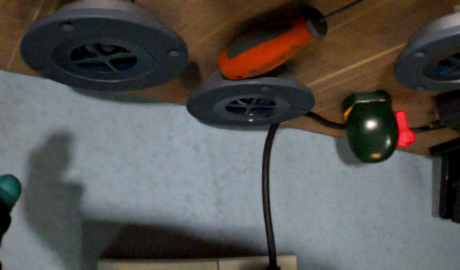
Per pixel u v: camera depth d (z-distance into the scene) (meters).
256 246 0.394
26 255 0.272
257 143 0.428
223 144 0.402
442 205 0.534
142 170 0.345
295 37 0.215
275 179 0.430
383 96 0.339
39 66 0.225
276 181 0.430
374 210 0.520
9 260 0.263
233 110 0.321
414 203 0.587
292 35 0.215
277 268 0.328
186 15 0.227
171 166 0.363
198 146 0.385
